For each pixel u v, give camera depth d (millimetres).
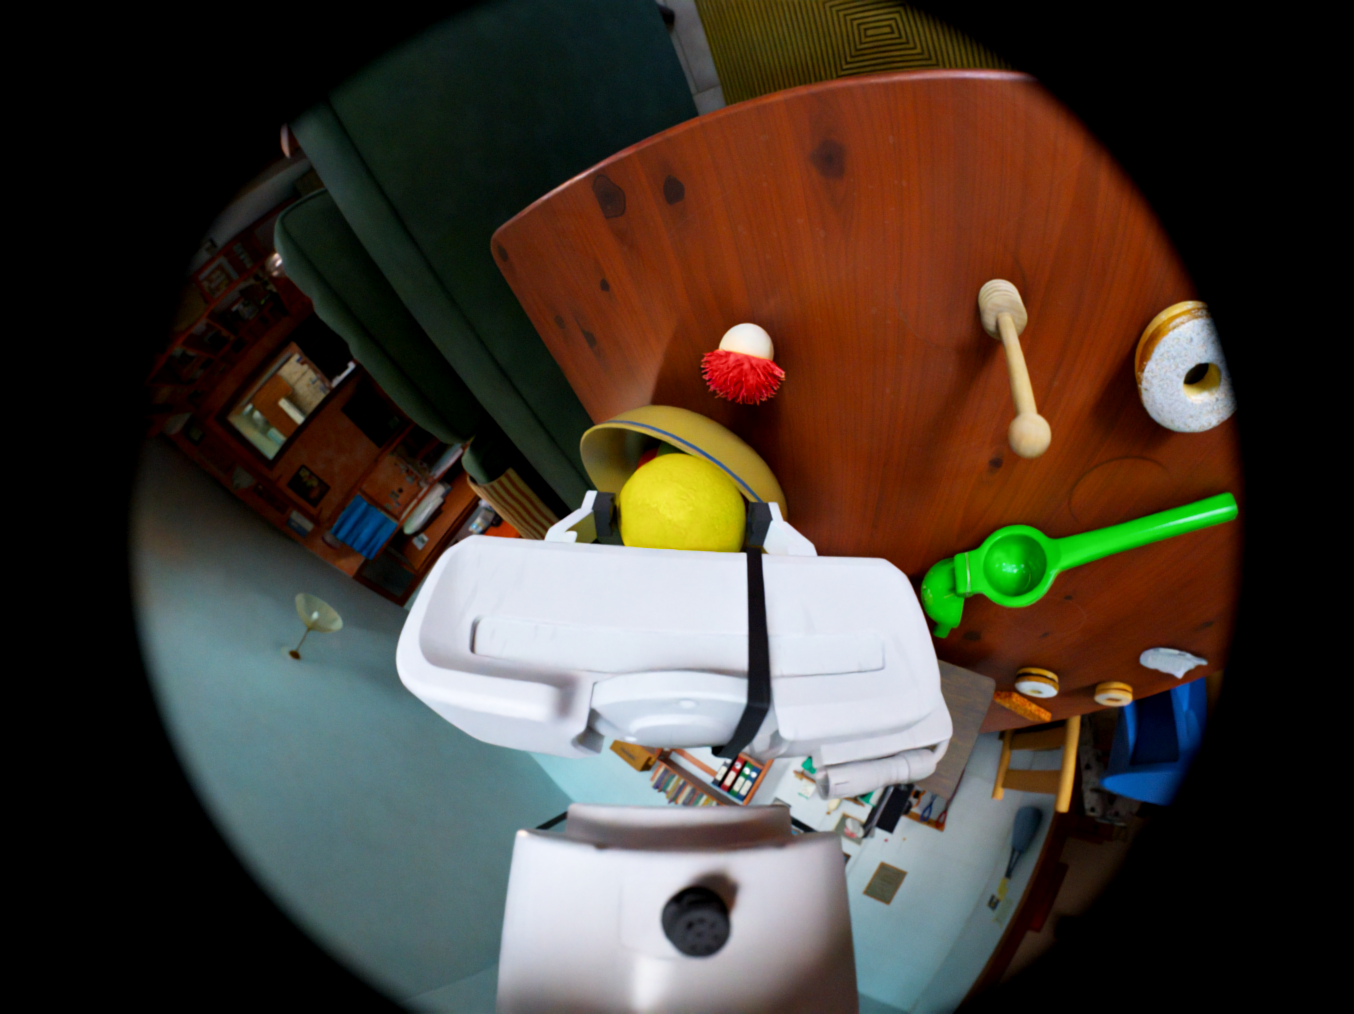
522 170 280
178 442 1439
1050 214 65
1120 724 328
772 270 165
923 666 100
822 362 199
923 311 136
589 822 61
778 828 62
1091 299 75
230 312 1313
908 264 122
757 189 129
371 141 148
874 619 115
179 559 976
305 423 2744
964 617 315
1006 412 145
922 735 94
